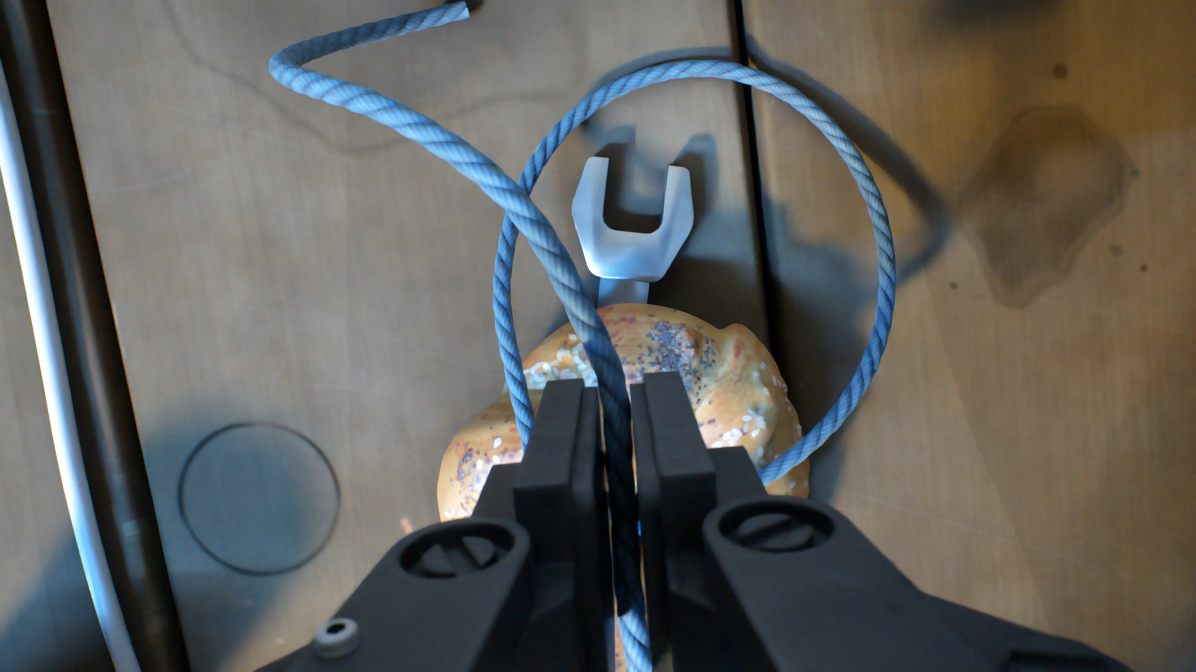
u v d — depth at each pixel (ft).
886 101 0.604
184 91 0.590
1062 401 0.637
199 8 0.583
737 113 0.606
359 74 0.592
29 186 0.587
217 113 0.593
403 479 0.632
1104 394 0.637
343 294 0.612
